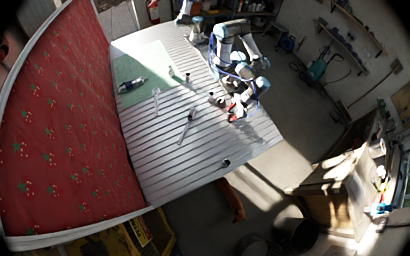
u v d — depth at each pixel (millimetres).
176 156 748
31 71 142
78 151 319
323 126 1811
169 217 1321
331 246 639
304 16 1633
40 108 186
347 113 1731
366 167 672
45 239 78
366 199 579
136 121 816
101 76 732
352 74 1410
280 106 1861
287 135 1712
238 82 870
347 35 1129
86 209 242
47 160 181
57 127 249
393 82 697
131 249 491
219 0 1838
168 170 732
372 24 590
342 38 1165
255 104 888
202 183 708
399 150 643
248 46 569
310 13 1485
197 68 967
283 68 2162
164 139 776
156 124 817
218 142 787
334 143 1723
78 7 399
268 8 1986
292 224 1033
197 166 737
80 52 470
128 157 1379
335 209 807
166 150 756
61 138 256
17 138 103
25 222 62
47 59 210
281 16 2067
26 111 136
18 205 63
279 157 1605
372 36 649
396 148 725
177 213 1342
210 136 797
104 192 363
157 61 978
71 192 221
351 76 1445
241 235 1284
